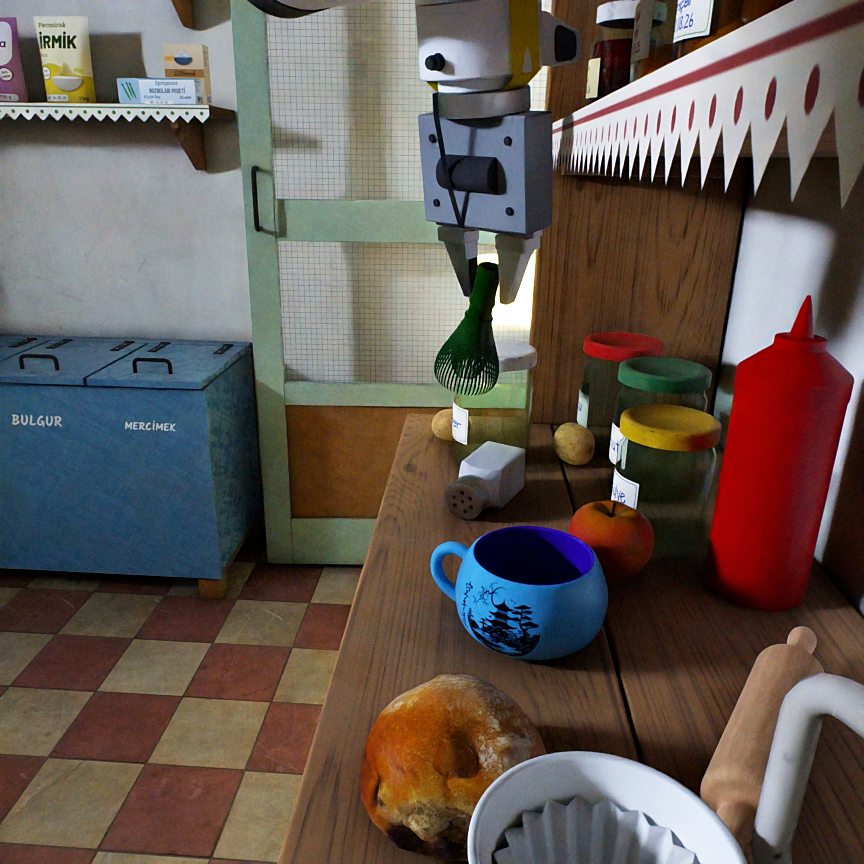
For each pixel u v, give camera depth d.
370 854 0.378
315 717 1.623
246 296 2.160
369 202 1.849
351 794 0.414
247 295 2.159
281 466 2.097
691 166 0.861
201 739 1.555
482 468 0.736
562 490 0.800
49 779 1.450
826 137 0.210
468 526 0.718
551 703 0.486
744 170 0.858
